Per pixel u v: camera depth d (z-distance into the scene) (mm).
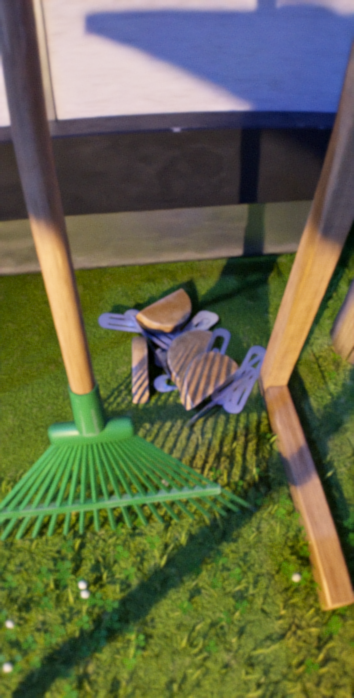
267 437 756
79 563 643
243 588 625
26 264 989
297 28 663
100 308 958
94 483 543
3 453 749
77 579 612
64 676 541
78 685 534
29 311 950
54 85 702
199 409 807
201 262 1054
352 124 415
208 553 656
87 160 745
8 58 225
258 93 758
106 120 739
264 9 634
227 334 916
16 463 738
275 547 661
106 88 720
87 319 938
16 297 975
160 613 602
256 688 535
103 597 614
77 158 739
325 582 592
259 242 1027
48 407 805
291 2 628
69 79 698
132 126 725
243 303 973
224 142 750
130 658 559
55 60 667
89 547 658
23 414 796
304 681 539
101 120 739
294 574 610
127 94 734
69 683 535
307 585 610
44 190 283
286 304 652
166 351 882
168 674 548
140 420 791
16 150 267
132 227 947
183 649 571
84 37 643
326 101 780
